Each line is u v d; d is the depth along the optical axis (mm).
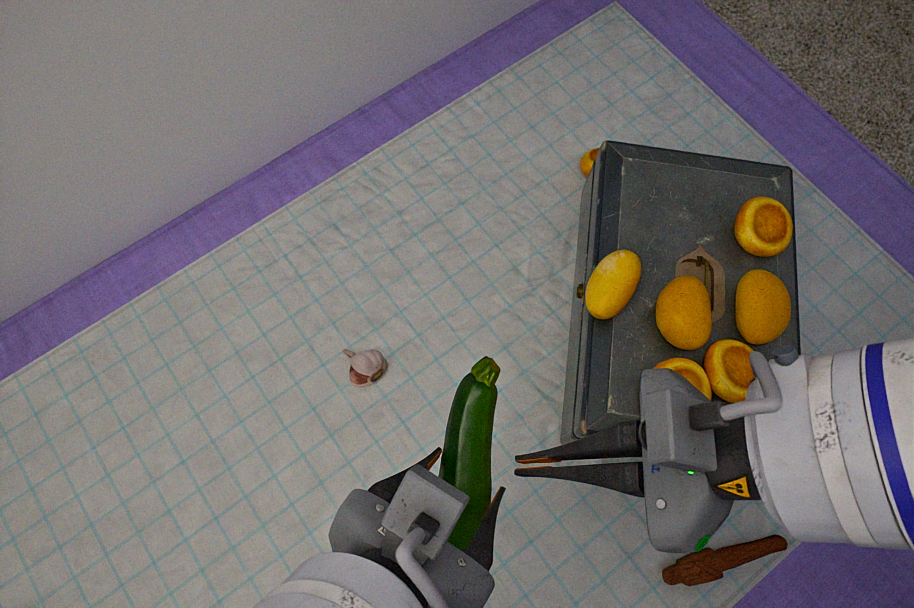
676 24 1033
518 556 750
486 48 1017
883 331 847
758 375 286
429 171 936
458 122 966
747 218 717
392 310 859
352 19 815
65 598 736
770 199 729
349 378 796
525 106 976
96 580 742
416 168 938
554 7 1046
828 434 271
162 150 790
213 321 854
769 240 714
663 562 748
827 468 270
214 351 840
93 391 821
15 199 709
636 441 372
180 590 738
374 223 906
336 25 806
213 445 797
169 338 846
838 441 268
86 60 630
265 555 751
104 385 824
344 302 864
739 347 671
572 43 1019
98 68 645
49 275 841
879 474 257
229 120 821
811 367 298
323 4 765
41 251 797
